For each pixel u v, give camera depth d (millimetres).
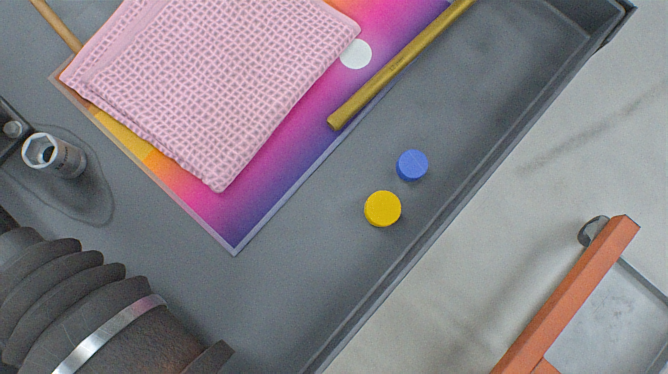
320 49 327
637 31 1265
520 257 1157
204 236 319
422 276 1149
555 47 344
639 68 1246
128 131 330
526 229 1169
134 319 233
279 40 330
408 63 331
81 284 234
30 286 227
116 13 340
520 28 347
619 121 1219
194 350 245
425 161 314
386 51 341
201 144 313
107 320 226
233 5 334
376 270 315
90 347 215
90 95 325
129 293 244
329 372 1109
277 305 311
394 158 329
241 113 319
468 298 1139
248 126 314
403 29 344
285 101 318
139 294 250
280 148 328
